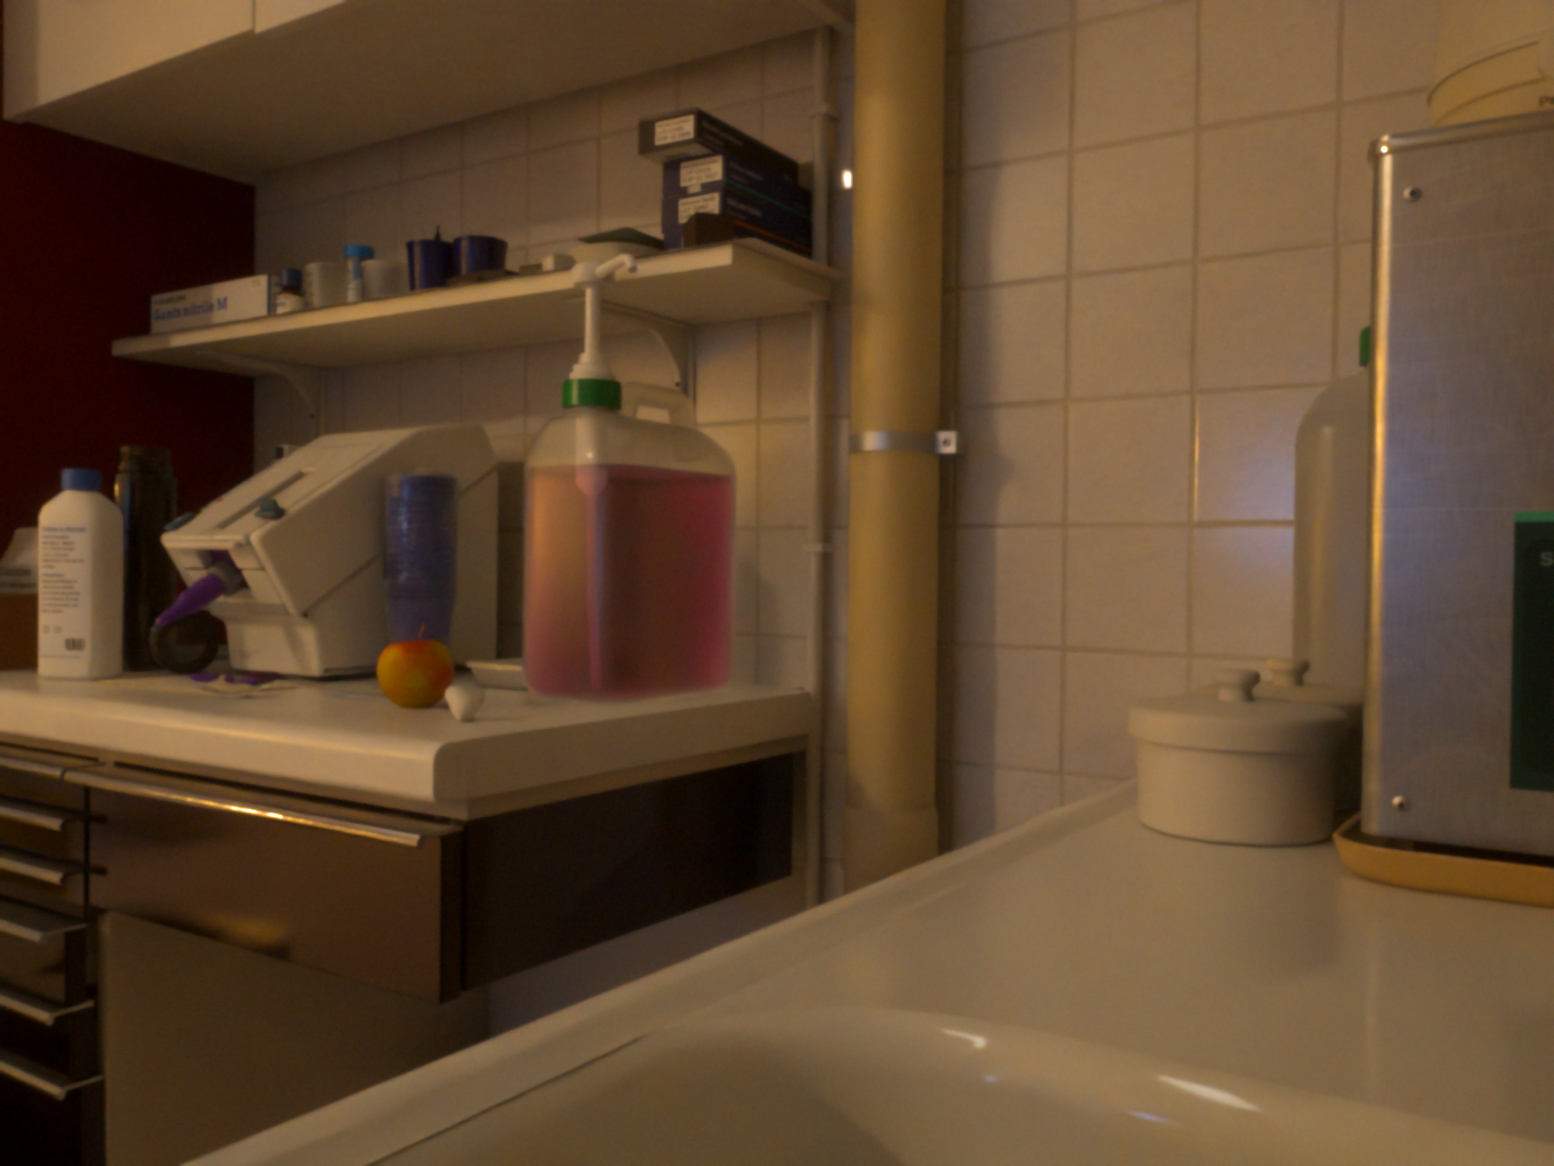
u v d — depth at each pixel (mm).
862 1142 300
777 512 1286
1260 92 1028
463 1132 243
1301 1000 320
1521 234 425
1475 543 433
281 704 1057
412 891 877
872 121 1122
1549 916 402
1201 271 1054
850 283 1238
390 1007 1386
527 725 938
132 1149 1147
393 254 1601
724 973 329
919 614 1123
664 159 1162
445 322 1343
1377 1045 290
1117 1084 278
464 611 1395
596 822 988
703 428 1336
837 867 1249
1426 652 441
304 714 989
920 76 1114
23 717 1124
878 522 1120
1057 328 1123
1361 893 428
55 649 1239
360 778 876
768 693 1197
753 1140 295
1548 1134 245
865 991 323
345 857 916
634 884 1028
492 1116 250
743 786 1153
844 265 1242
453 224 1542
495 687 1216
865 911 390
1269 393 1026
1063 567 1122
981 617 1164
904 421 1116
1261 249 1028
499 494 1501
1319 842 509
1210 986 330
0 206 1479
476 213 1519
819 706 1241
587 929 982
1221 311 1046
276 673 1220
